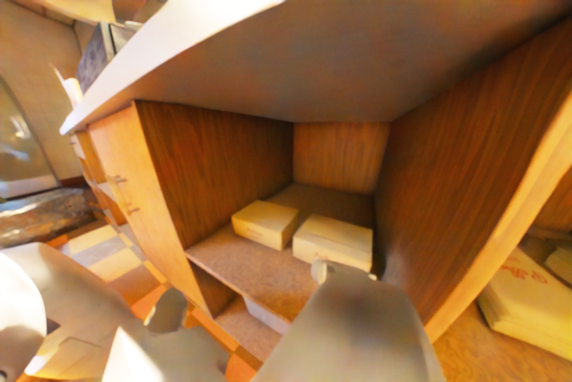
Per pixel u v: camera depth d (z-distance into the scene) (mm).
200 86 212
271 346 484
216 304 558
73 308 145
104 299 179
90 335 161
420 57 117
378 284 52
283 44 113
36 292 97
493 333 209
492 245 88
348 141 761
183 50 107
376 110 398
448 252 129
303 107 396
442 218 150
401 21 79
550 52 61
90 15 1342
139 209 513
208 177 438
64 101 2122
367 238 366
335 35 99
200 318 643
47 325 141
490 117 102
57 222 1077
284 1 66
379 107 355
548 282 237
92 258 913
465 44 89
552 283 234
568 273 280
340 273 63
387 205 432
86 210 1280
